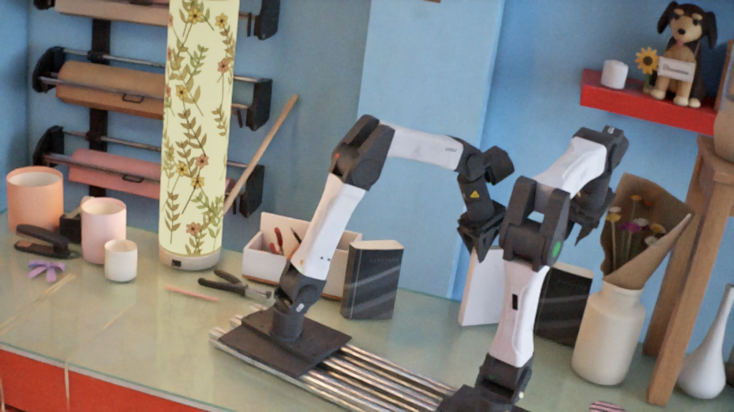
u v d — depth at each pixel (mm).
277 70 3310
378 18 2876
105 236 1996
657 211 1721
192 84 1847
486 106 3111
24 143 3725
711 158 1591
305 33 3220
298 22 3210
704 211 1582
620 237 1772
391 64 2929
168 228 2014
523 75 3065
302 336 1746
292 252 2022
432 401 1623
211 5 1775
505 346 1470
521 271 1388
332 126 3344
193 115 1878
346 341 1777
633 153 3066
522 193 1353
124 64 3472
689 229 1789
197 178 1947
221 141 1944
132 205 3735
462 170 1735
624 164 3092
